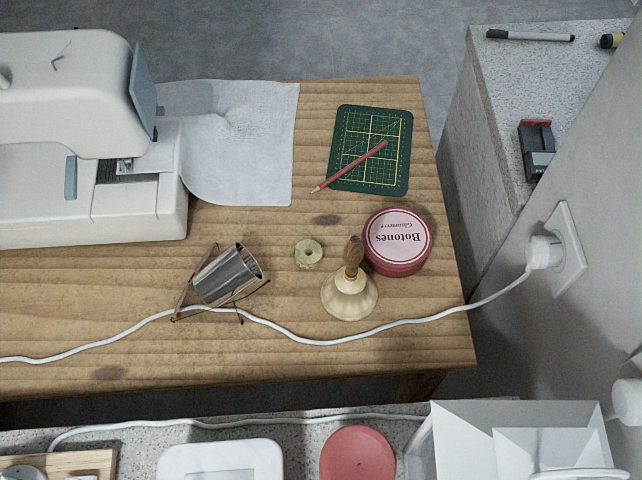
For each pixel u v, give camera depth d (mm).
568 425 410
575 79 889
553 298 684
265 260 842
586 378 613
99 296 813
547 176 681
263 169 923
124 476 603
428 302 811
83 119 650
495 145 853
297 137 957
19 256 844
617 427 557
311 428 628
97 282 823
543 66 902
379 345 779
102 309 803
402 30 2169
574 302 631
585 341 611
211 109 985
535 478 329
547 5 2244
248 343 780
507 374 858
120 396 1485
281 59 2090
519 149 821
